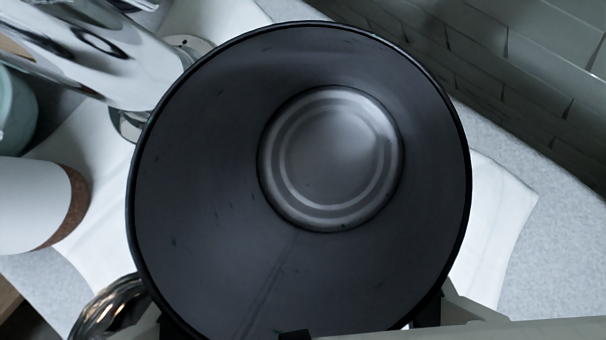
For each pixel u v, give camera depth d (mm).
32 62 387
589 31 494
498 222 471
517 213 472
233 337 158
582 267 450
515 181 482
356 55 213
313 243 306
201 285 174
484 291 452
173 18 595
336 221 344
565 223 465
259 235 268
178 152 185
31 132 531
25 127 521
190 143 197
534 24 554
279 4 587
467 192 164
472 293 452
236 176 281
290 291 212
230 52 167
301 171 346
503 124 1012
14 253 482
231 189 265
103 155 543
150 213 162
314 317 185
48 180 482
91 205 524
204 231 205
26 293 503
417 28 831
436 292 158
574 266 451
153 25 596
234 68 188
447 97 167
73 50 398
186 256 178
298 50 207
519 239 464
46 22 371
